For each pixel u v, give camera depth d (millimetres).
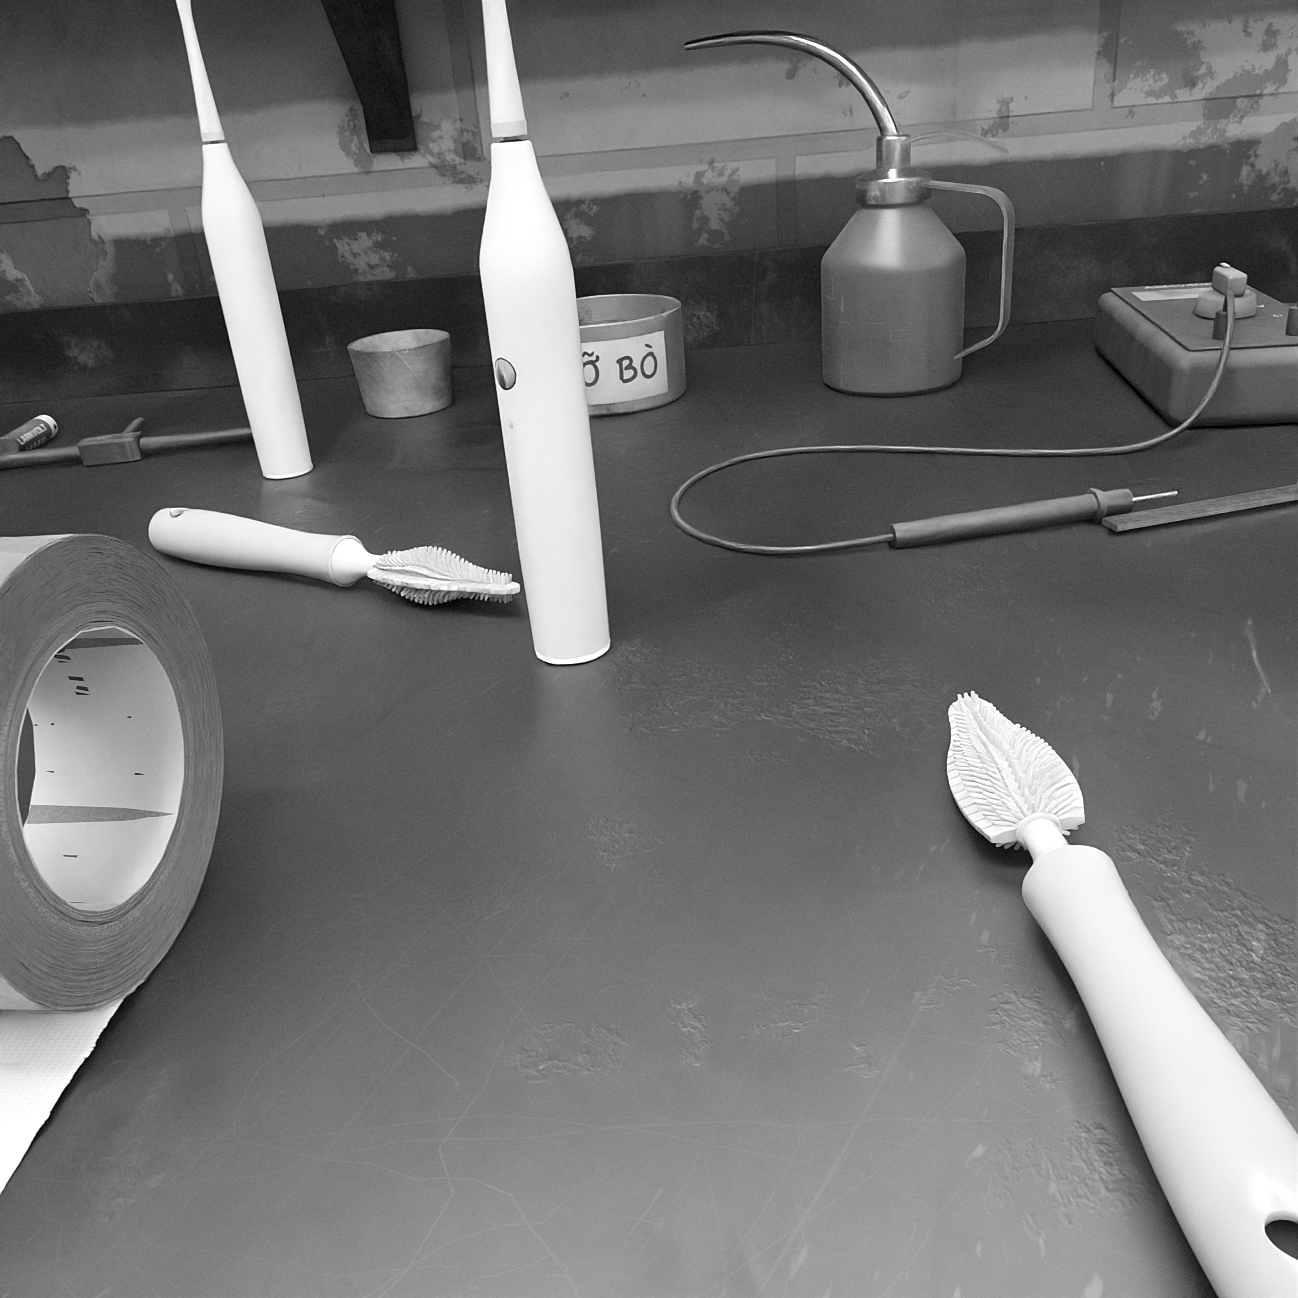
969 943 250
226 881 291
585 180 764
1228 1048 193
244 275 552
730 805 303
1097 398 609
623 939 260
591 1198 201
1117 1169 197
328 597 451
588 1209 199
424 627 419
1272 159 754
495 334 339
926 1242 188
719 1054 227
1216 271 589
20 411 786
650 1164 206
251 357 568
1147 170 758
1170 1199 180
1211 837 275
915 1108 212
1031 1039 224
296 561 454
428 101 744
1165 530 444
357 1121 220
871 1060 223
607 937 261
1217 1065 188
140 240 783
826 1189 198
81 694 276
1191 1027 196
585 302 714
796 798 304
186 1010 251
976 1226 190
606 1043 232
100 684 274
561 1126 215
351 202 771
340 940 267
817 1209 195
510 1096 222
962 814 291
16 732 219
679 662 378
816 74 735
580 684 370
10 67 738
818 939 255
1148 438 544
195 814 282
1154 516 444
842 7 719
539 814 306
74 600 237
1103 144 751
